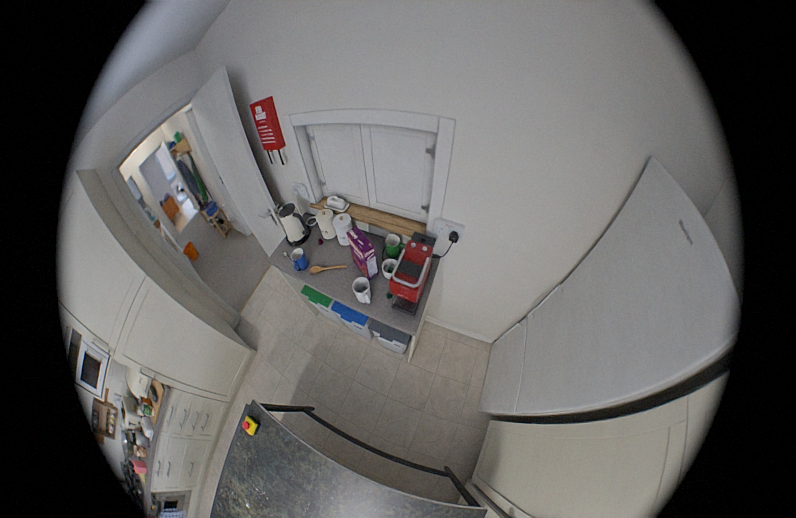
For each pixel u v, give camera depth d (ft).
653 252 0.761
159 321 1.729
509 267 3.103
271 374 4.813
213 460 2.495
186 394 2.180
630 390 0.658
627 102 0.627
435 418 4.354
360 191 3.597
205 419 2.632
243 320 5.745
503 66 1.212
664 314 0.517
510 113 1.535
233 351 3.959
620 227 1.331
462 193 2.536
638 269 0.969
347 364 5.214
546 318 2.824
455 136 2.008
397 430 4.189
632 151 0.896
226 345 3.702
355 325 4.723
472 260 3.381
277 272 6.983
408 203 3.370
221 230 7.794
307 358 5.235
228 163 3.217
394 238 3.561
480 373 4.991
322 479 1.713
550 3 0.467
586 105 0.999
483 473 2.719
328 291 3.220
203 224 9.149
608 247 1.549
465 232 3.004
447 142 2.063
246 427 1.795
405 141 2.539
